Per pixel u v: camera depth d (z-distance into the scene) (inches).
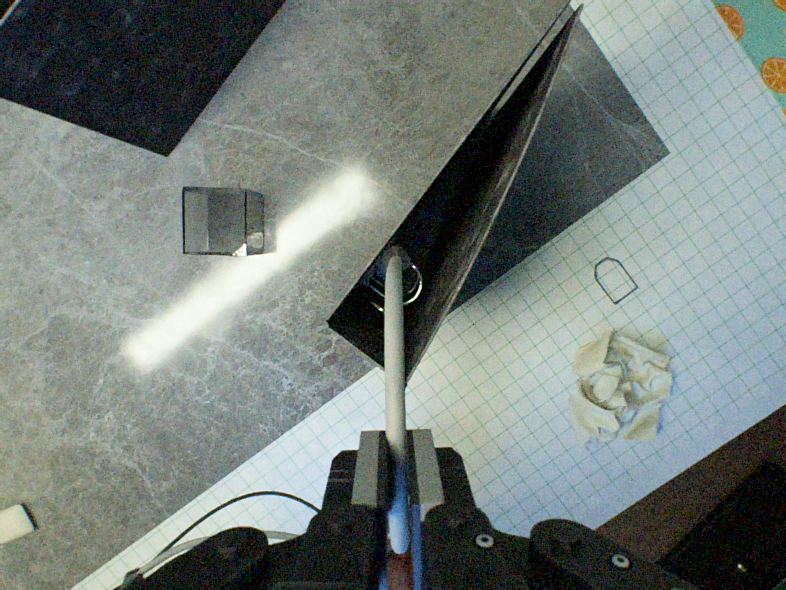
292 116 25.73
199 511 28.39
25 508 28.52
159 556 16.42
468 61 25.21
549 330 26.74
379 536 4.00
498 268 26.33
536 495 27.79
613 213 25.98
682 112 25.33
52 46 15.32
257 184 26.16
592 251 26.22
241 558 3.33
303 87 25.55
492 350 26.94
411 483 4.23
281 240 26.45
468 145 25.67
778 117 25.25
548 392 27.12
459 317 26.79
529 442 27.46
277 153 25.96
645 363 26.47
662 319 26.53
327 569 3.20
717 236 25.97
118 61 18.11
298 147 25.89
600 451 27.42
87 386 27.62
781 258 26.02
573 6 24.90
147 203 26.41
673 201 25.83
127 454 28.00
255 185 26.17
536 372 27.01
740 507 58.58
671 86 25.21
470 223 17.25
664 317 26.51
